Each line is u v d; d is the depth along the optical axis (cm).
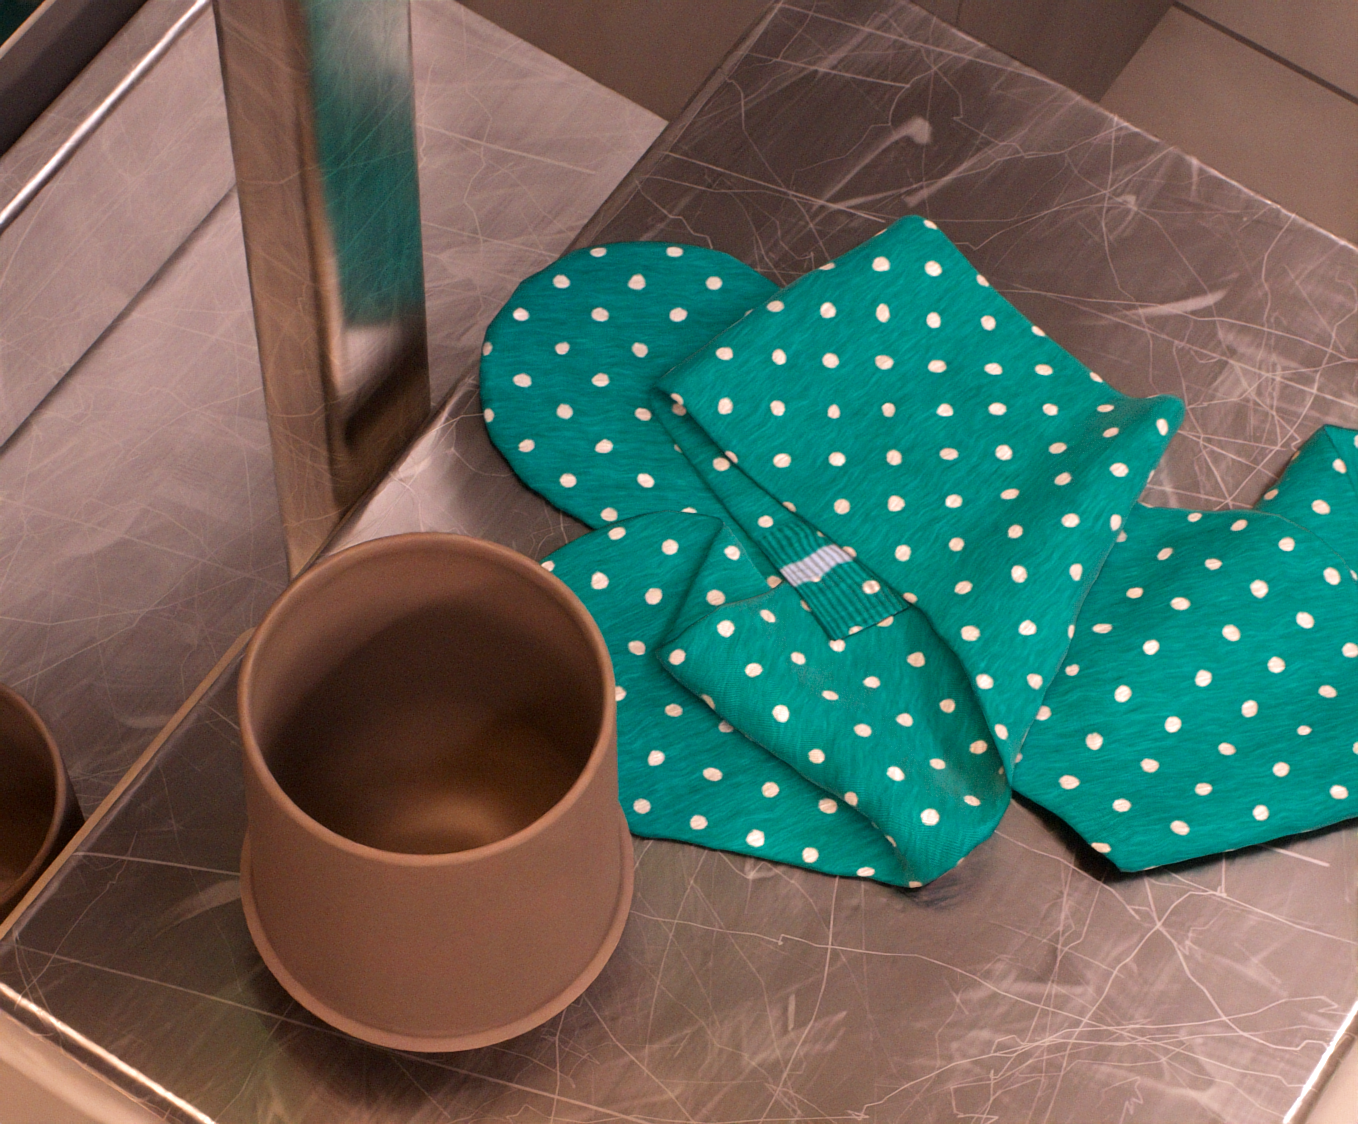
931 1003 77.3
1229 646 80.5
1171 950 78.2
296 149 72.2
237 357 102.3
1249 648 80.6
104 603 98.4
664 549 81.5
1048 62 203.0
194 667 97.7
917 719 79.5
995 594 80.0
